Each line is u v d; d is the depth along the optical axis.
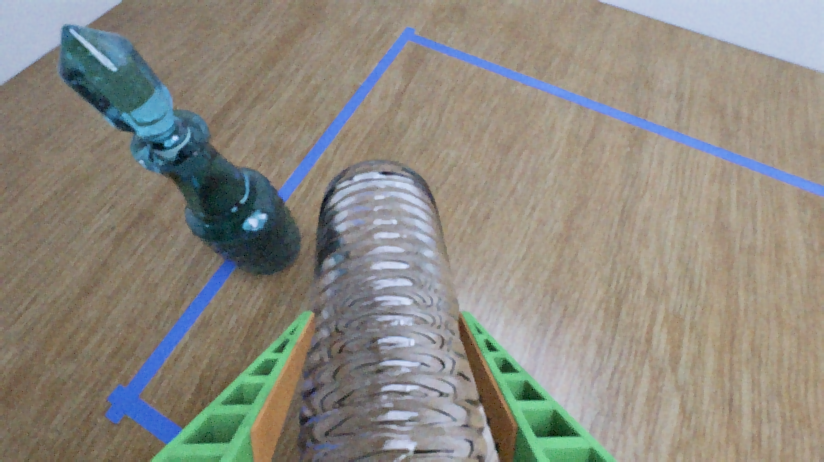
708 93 0.507
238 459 0.079
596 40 0.552
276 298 0.368
